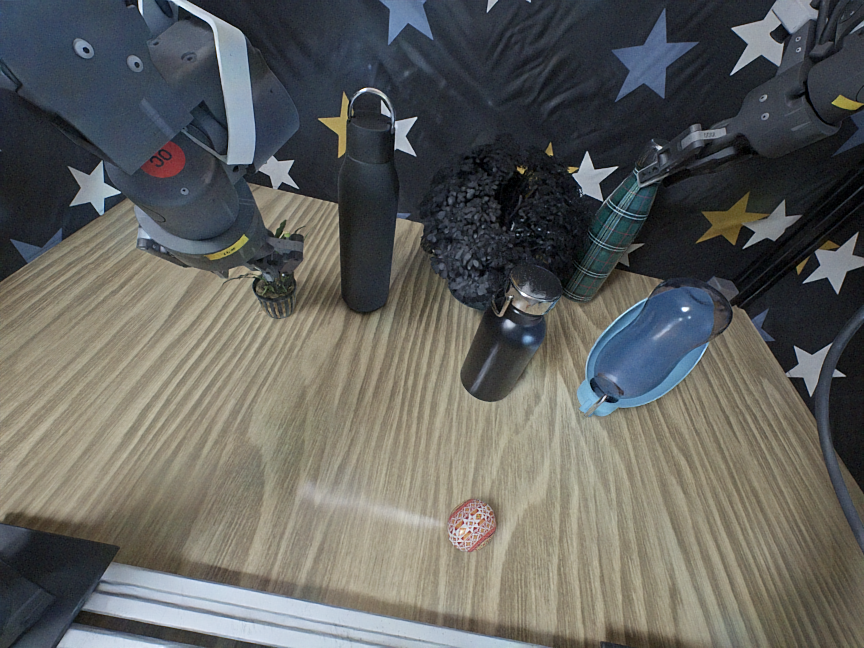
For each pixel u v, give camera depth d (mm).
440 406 450
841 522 441
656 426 488
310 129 611
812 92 314
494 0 459
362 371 464
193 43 184
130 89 156
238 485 352
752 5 430
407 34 497
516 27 475
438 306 568
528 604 329
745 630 346
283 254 339
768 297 668
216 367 431
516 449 429
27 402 369
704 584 367
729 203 603
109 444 356
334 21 498
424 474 391
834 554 412
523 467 416
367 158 363
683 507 418
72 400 378
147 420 377
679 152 392
